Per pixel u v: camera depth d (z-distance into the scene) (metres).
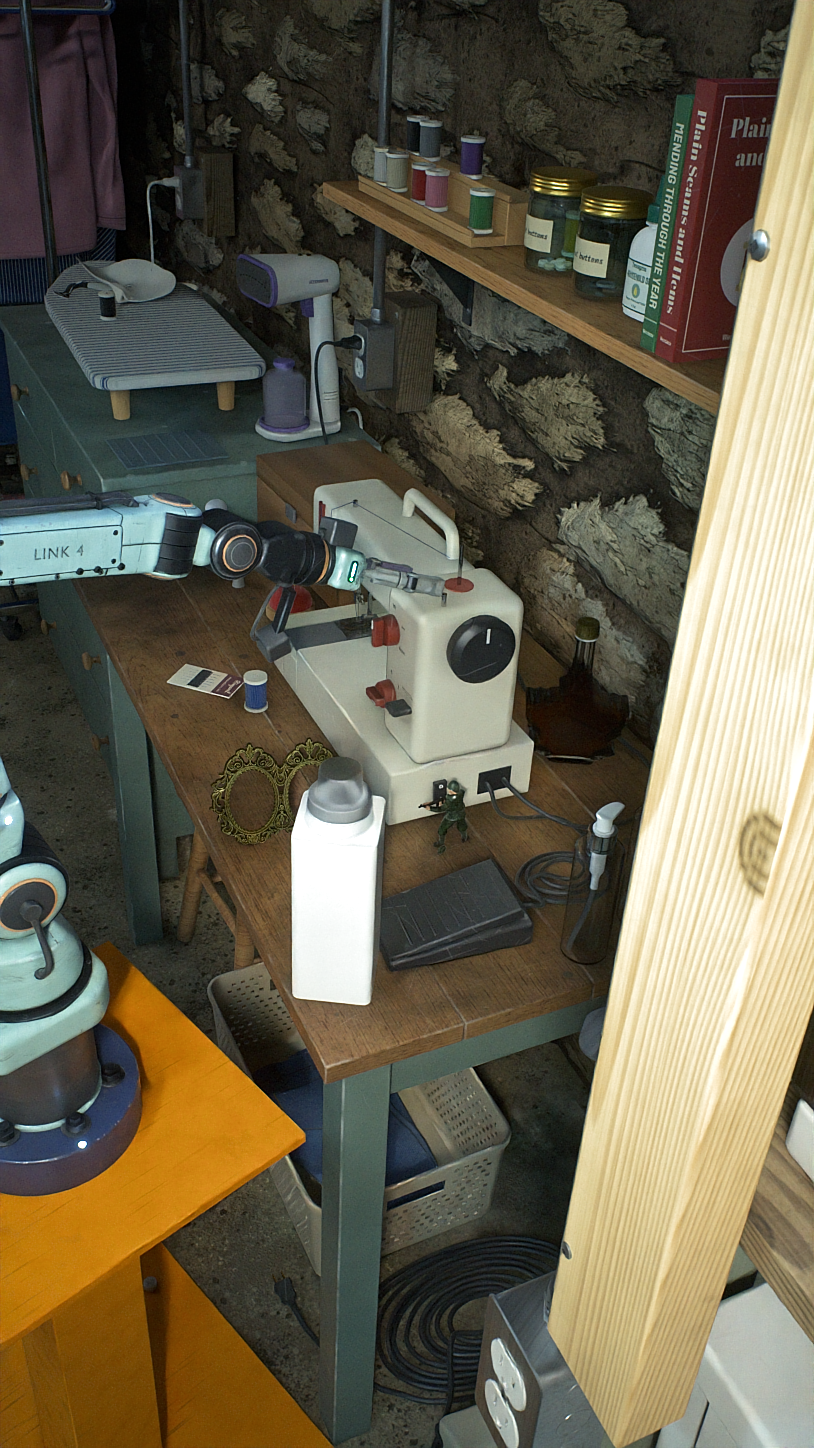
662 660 1.629
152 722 1.566
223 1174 1.128
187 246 3.135
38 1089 1.077
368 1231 1.360
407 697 1.354
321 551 1.054
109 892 2.420
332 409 2.162
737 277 1.117
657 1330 0.512
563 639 1.823
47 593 2.899
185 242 3.141
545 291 1.321
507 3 1.659
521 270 1.390
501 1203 1.887
